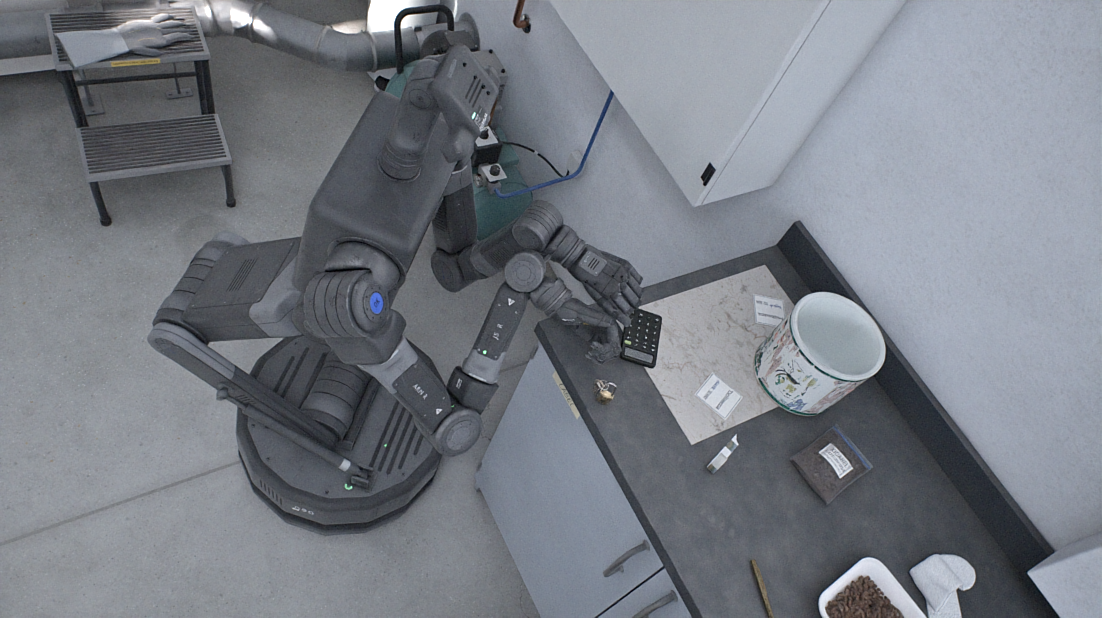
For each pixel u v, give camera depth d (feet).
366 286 3.759
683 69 5.003
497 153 7.409
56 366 6.904
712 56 4.751
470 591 6.756
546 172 8.365
